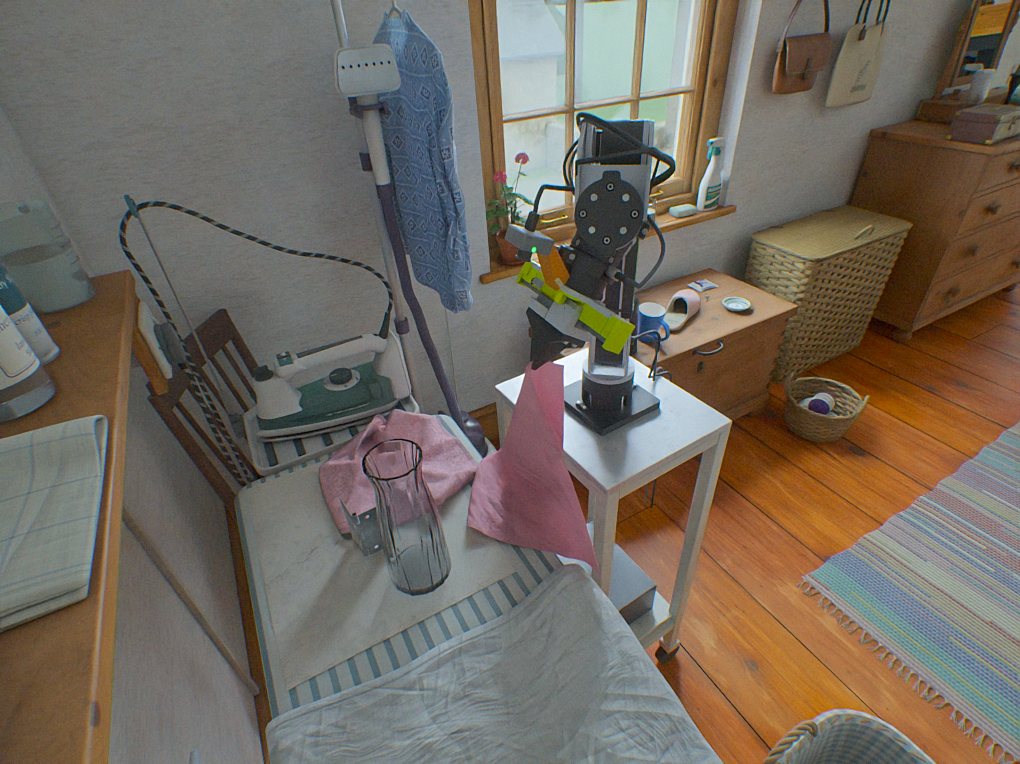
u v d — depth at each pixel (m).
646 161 0.533
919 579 1.591
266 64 1.239
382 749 0.540
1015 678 1.356
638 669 0.584
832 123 2.283
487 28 1.510
